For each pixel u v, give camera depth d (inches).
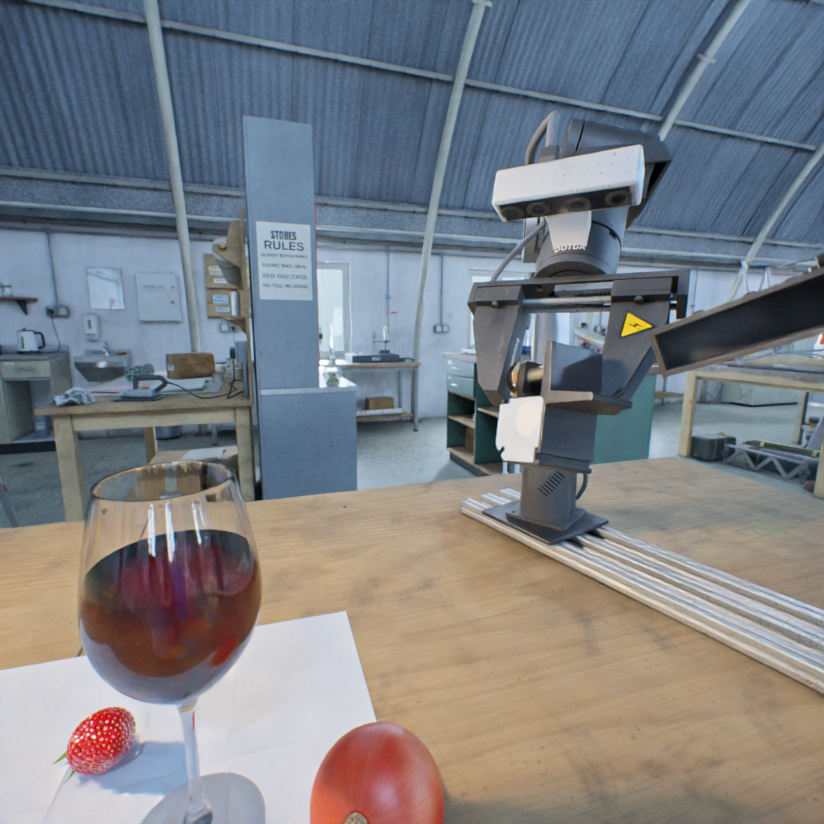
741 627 17.42
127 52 140.36
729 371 150.87
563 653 17.05
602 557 23.62
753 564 23.59
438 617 19.14
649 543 24.05
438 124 177.23
